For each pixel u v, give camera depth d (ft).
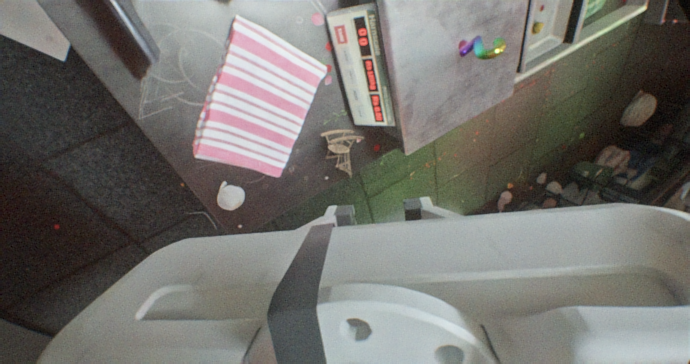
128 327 0.257
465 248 0.290
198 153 1.491
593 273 0.236
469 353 0.177
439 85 1.644
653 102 10.739
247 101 1.547
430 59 1.521
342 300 0.182
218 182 1.747
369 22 1.401
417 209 0.475
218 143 1.568
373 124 1.839
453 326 0.174
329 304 0.182
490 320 0.199
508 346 0.175
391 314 0.174
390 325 0.178
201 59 1.381
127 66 1.263
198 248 0.392
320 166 2.048
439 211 0.442
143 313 0.284
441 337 0.175
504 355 0.172
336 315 0.181
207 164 1.658
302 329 0.176
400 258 0.293
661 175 18.672
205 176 1.689
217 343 0.220
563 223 0.301
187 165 1.607
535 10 2.507
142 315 0.282
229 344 0.217
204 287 0.307
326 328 0.186
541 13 2.561
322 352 0.179
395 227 0.357
